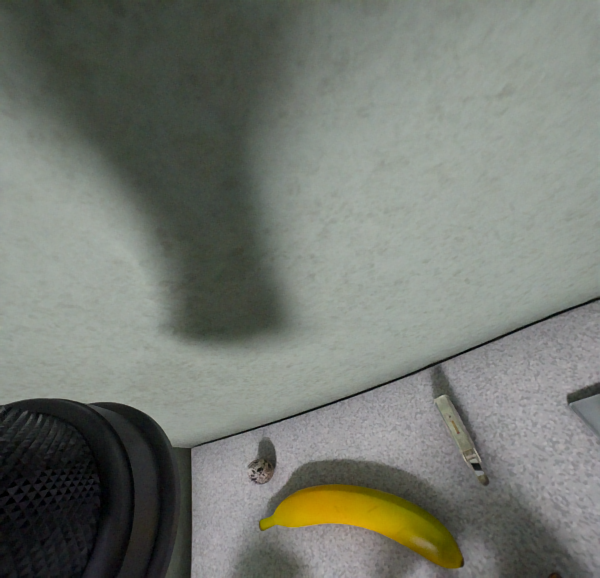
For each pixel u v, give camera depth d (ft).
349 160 0.304
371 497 0.749
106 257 0.342
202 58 0.208
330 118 0.264
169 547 0.194
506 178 0.359
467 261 0.496
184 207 0.311
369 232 0.396
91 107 0.218
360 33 0.213
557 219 0.449
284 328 0.557
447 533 0.663
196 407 0.830
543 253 0.525
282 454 1.024
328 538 0.829
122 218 0.305
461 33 0.224
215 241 0.358
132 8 0.180
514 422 0.739
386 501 0.730
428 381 0.900
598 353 0.714
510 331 0.849
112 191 0.278
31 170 0.245
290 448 1.021
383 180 0.332
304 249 0.400
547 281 0.626
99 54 0.194
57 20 0.180
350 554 0.784
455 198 0.373
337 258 0.427
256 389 0.792
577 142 0.333
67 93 0.208
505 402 0.769
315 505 0.799
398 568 0.720
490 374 0.819
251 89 0.232
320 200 0.340
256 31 0.201
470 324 0.730
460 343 0.830
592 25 0.241
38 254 0.316
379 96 0.254
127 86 0.212
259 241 0.373
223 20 0.192
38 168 0.245
